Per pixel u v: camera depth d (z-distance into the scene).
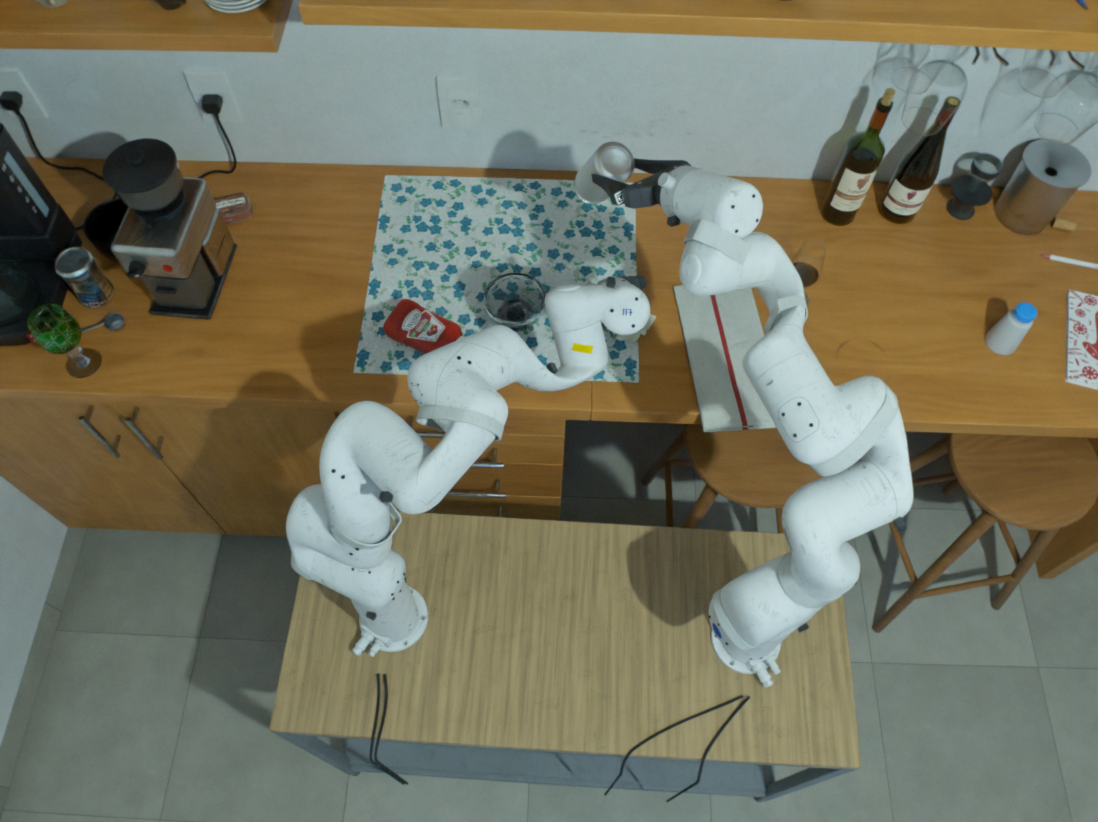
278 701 1.510
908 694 2.227
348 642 1.562
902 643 2.292
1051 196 1.686
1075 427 1.573
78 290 1.650
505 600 1.602
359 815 2.080
